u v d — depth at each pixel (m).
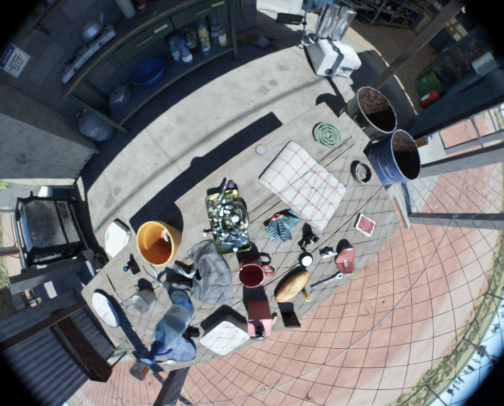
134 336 0.552
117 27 0.490
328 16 0.820
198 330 0.555
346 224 0.579
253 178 0.583
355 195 0.583
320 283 0.561
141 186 1.330
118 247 1.228
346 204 0.582
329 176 0.577
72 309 0.672
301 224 0.578
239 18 1.183
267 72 1.377
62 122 0.778
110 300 0.558
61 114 0.766
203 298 0.552
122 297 0.561
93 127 1.022
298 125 0.592
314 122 0.593
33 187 0.881
